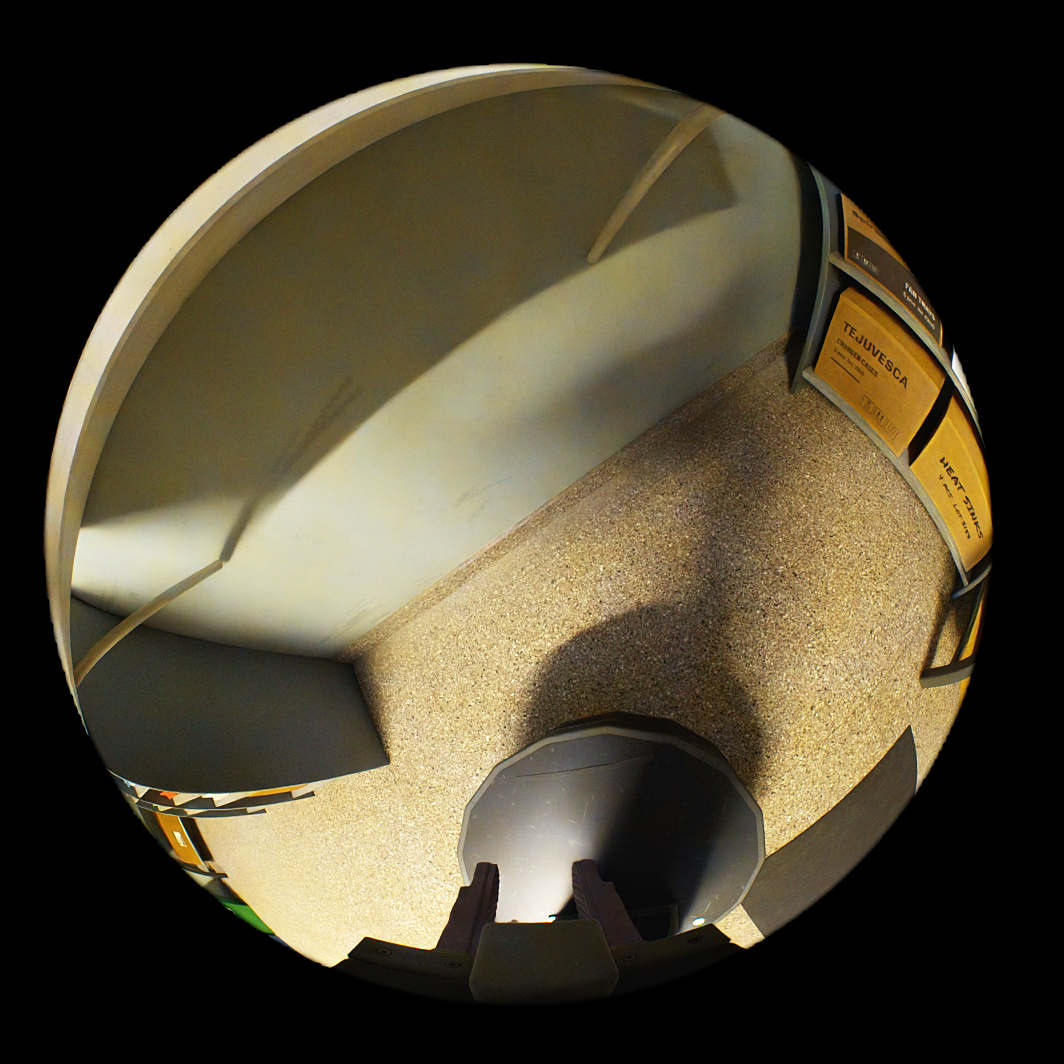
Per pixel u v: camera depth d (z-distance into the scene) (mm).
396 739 940
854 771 486
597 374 655
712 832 420
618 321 569
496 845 531
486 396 576
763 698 661
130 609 444
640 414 829
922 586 547
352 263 315
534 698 854
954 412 313
